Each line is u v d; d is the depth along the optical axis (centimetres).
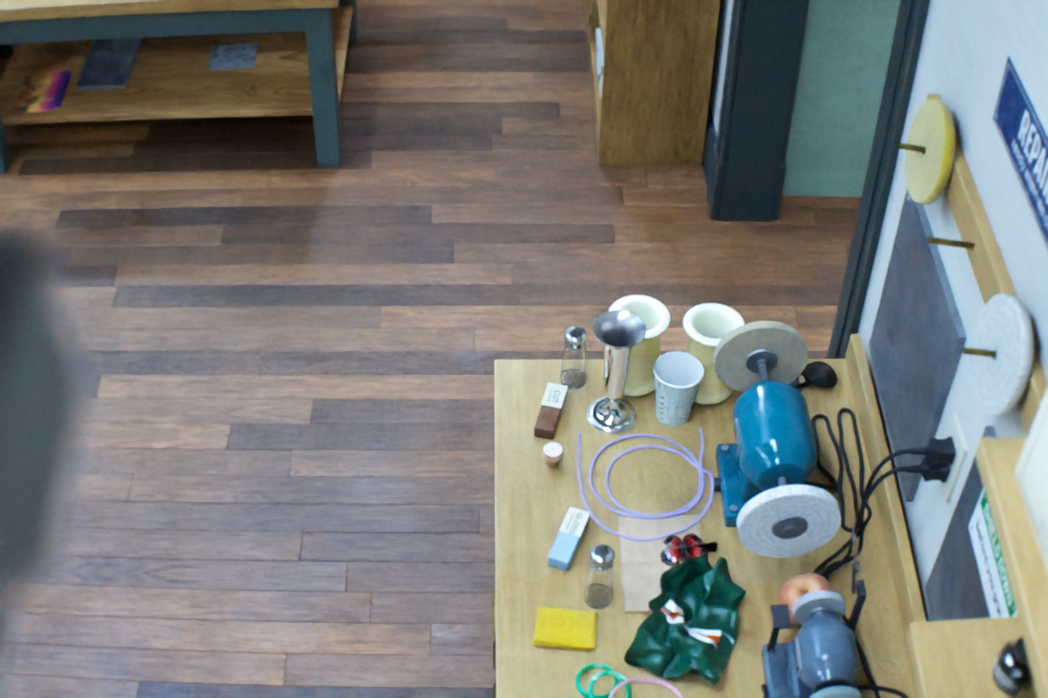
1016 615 165.6
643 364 234.7
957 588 189.8
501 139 436.5
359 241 402.9
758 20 362.5
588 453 231.4
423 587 321.1
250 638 310.3
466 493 340.4
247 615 314.6
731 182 400.8
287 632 311.7
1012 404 163.1
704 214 413.0
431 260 397.6
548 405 235.6
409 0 492.8
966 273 191.2
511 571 214.9
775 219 411.3
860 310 248.5
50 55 442.6
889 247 230.8
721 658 201.7
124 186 420.0
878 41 380.7
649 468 229.3
